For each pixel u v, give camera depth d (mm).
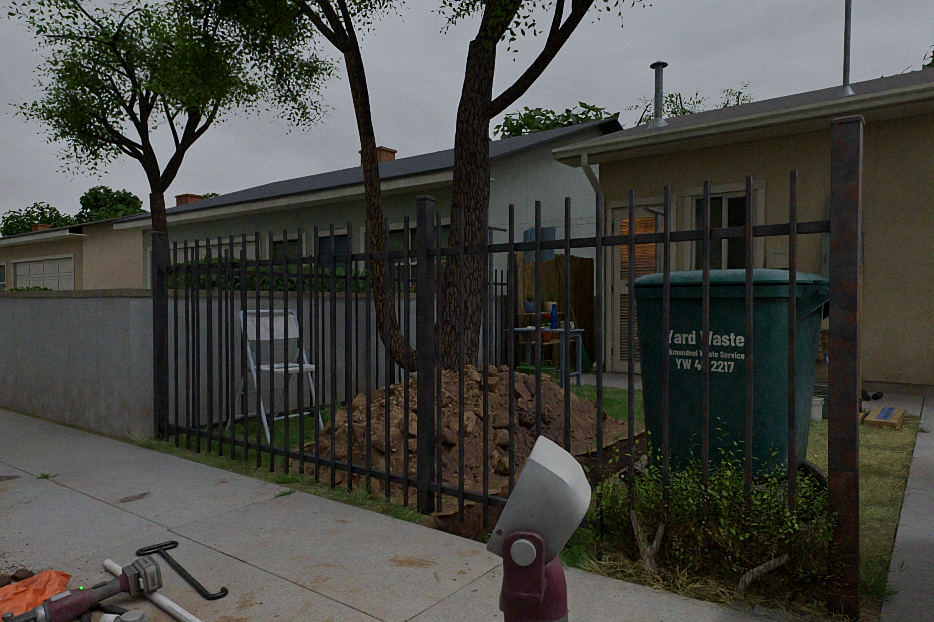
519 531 388
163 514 2596
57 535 2379
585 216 12772
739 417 2231
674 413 2388
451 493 2543
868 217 6122
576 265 8513
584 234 12746
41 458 3549
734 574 1927
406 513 2606
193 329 4123
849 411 1688
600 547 2132
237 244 13734
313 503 2721
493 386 3728
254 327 4114
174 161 9884
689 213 7124
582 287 8659
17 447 3824
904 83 6103
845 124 1684
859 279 1702
